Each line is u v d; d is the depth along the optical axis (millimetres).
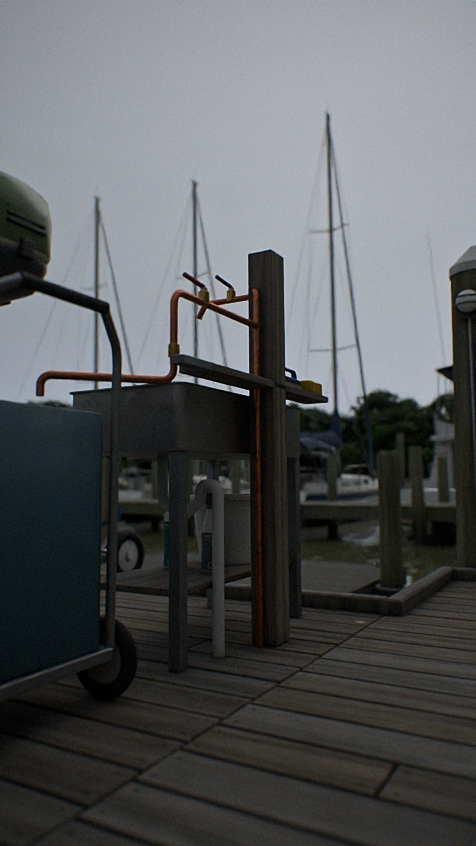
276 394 2111
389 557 5940
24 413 1322
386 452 6052
